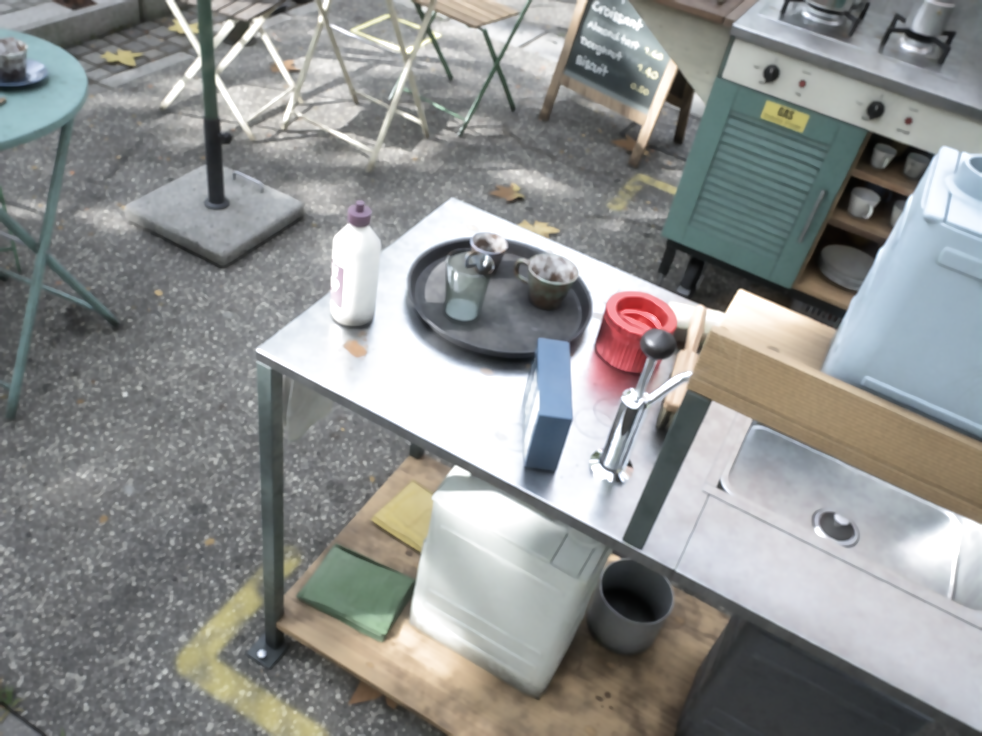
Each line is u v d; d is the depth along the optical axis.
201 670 1.663
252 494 1.992
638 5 2.460
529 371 1.188
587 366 1.281
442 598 1.570
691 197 2.541
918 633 1.014
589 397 1.230
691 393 0.872
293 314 2.490
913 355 0.757
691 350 1.248
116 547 1.832
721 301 2.897
